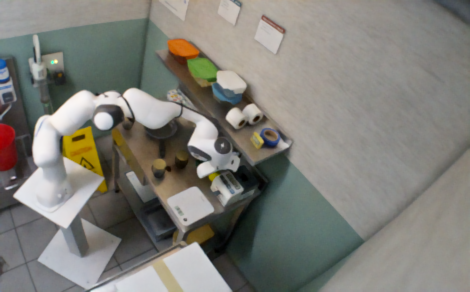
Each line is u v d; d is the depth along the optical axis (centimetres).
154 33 205.9
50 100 180.8
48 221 193.5
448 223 40.4
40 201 120.5
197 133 118.9
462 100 75.0
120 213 218.1
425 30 77.3
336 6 98.4
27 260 169.2
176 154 152.5
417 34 79.8
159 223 199.5
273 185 156.1
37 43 149.2
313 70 115.9
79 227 162.5
